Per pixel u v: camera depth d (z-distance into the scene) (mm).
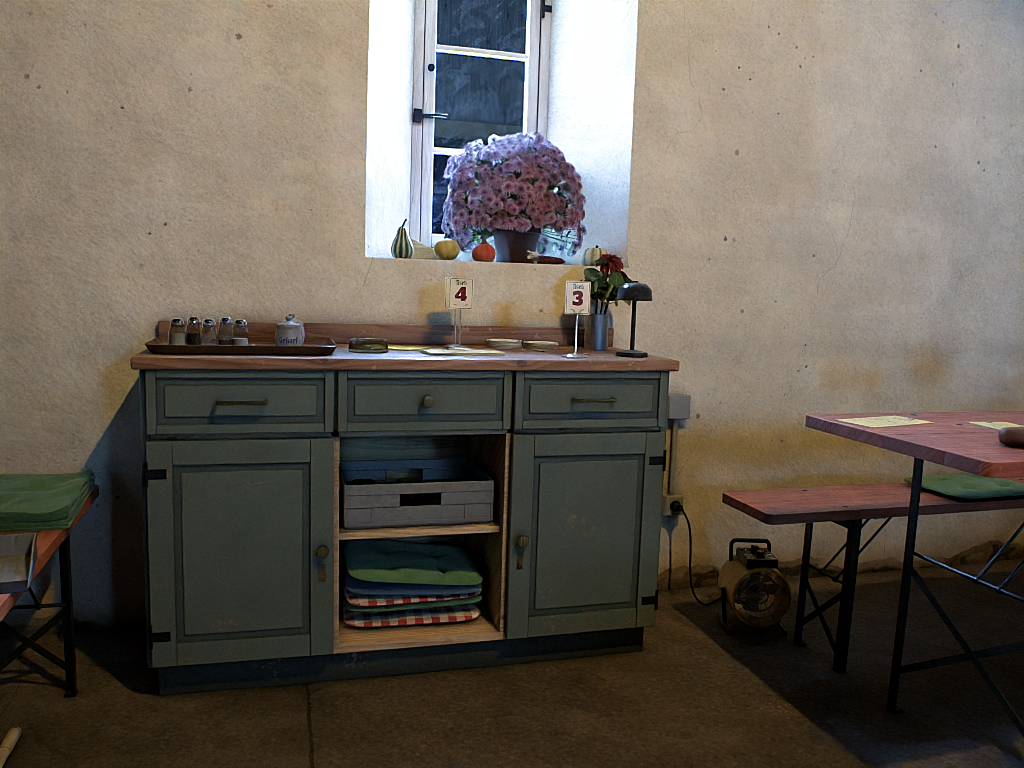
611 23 2723
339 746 1848
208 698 2035
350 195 2455
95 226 2267
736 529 2948
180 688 2047
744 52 2738
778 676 2258
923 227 3014
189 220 2333
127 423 2349
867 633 2563
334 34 2376
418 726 1947
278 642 2049
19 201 2208
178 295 2347
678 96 2694
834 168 2886
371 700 2061
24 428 2277
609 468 2243
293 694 2075
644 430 2282
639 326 2751
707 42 2697
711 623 2615
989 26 2994
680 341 2799
